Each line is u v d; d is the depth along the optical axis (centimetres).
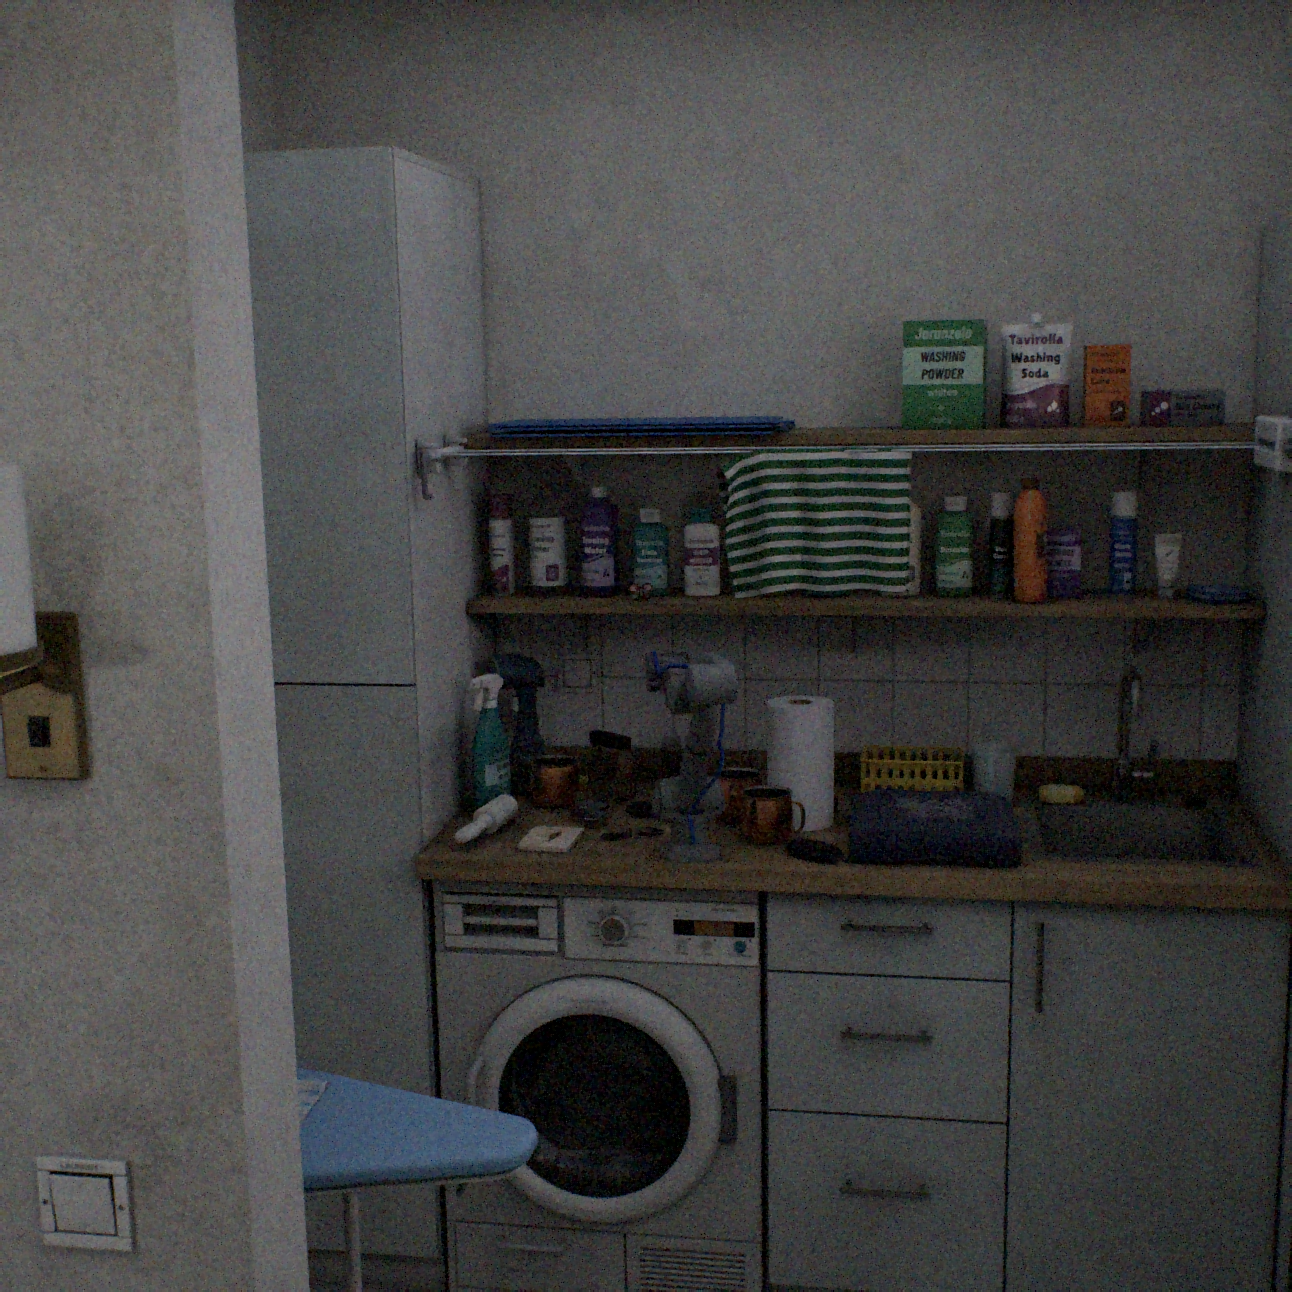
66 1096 145.2
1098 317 320.2
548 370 340.3
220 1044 141.7
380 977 307.4
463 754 328.4
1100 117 313.7
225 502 137.2
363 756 300.1
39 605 137.2
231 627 138.7
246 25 325.8
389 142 337.5
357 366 287.3
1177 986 282.2
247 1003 143.0
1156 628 328.4
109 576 135.7
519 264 337.4
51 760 138.0
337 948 307.8
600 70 327.8
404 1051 309.3
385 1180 184.0
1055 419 311.0
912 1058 292.6
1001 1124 292.1
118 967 142.0
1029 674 334.3
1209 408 306.3
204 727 136.7
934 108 318.4
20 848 141.6
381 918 305.2
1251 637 316.6
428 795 305.6
